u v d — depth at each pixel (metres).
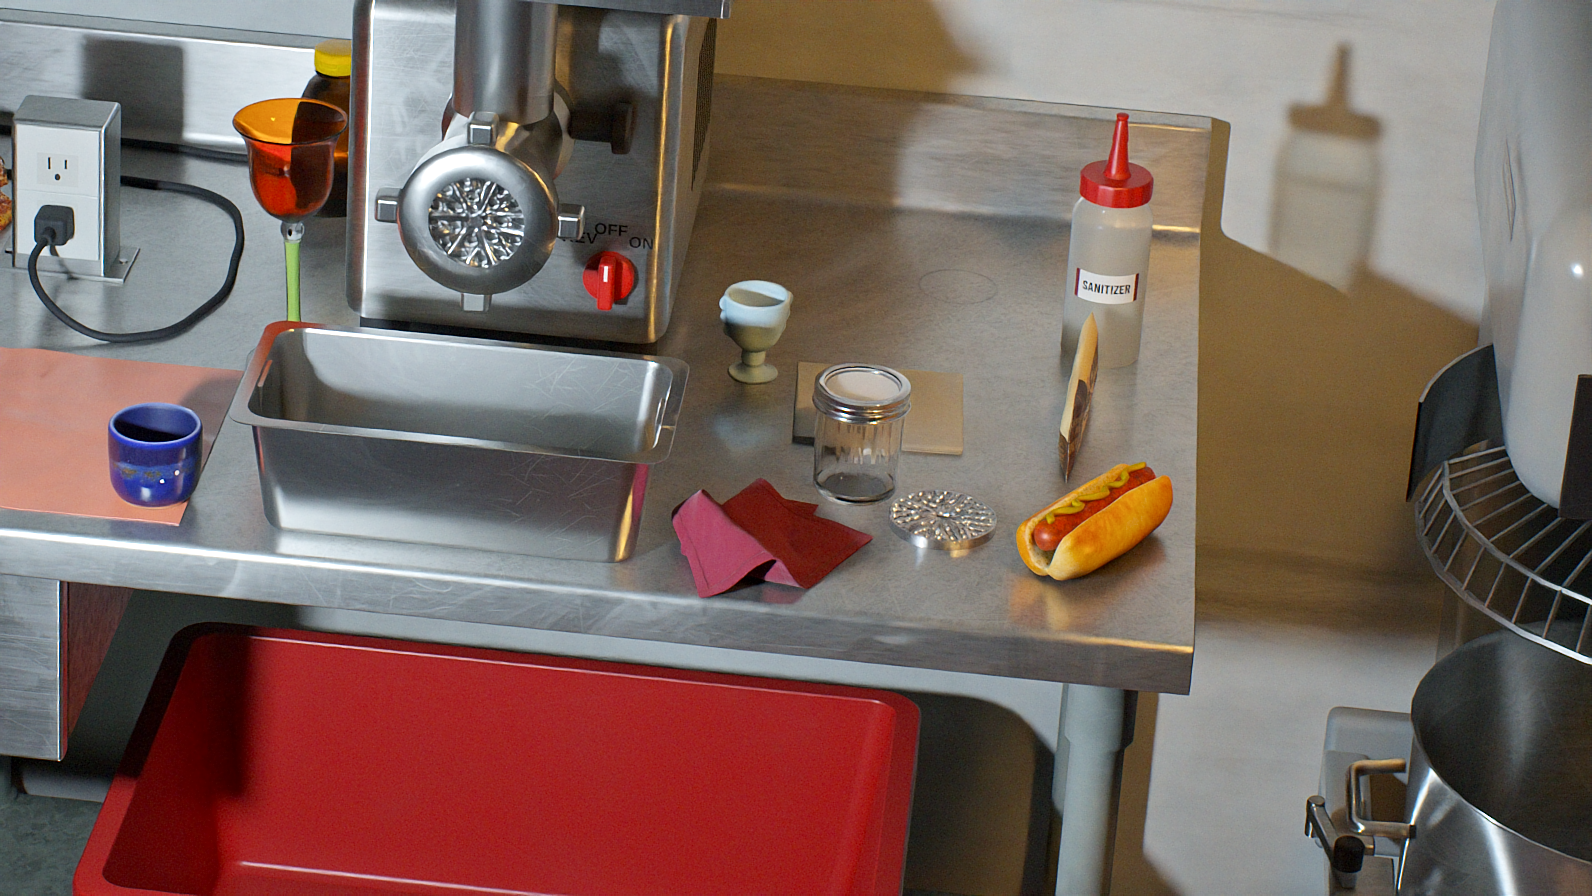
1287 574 4.225
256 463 3.624
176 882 4.079
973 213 4.090
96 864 3.847
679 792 4.183
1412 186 4.064
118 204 3.926
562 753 4.186
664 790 4.184
